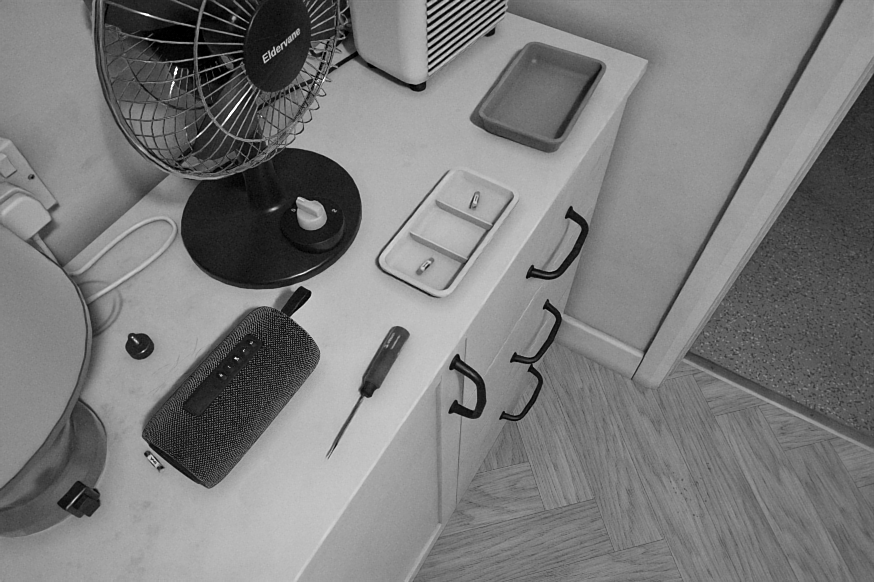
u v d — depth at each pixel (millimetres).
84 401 632
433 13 785
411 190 782
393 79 898
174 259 728
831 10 770
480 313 696
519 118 848
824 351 1621
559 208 886
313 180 755
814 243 1812
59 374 420
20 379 390
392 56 835
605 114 854
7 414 385
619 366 1565
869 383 1571
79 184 715
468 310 686
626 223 1216
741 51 863
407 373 645
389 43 821
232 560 549
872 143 2030
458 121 850
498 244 735
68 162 690
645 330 1427
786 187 969
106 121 709
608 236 1268
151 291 704
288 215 714
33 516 537
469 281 707
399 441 685
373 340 667
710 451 1480
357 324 678
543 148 807
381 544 881
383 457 609
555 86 883
